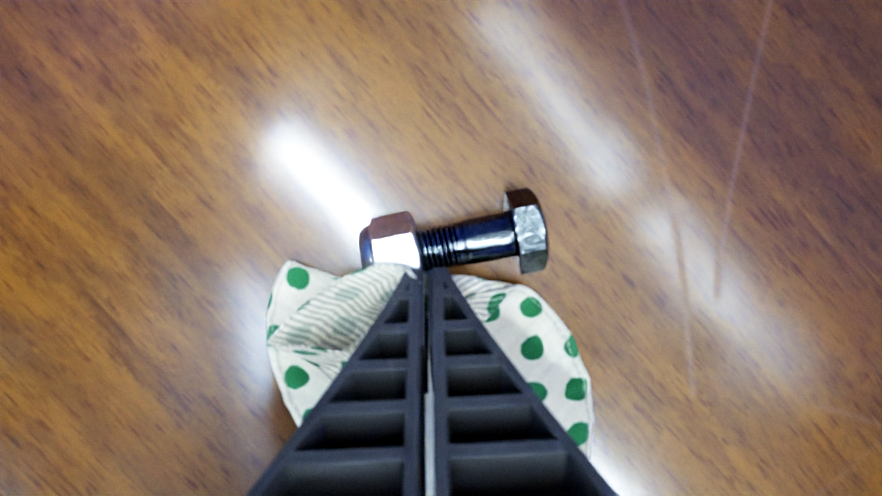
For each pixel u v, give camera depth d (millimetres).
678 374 215
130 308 206
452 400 142
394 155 206
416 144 206
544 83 206
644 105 208
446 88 205
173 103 202
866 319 217
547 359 210
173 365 207
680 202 211
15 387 206
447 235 191
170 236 204
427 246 191
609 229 210
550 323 209
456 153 207
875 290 216
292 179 205
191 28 200
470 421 143
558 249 210
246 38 201
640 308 213
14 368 205
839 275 215
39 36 198
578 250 211
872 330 217
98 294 205
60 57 199
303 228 206
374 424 143
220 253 206
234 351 208
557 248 210
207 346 207
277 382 208
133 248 204
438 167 207
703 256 213
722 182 211
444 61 204
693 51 208
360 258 208
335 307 191
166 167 203
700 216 211
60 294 204
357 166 205
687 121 209
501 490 140
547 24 205
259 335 208
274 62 202
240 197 205
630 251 211
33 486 208
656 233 211
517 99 206
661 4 206
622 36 206
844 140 212
